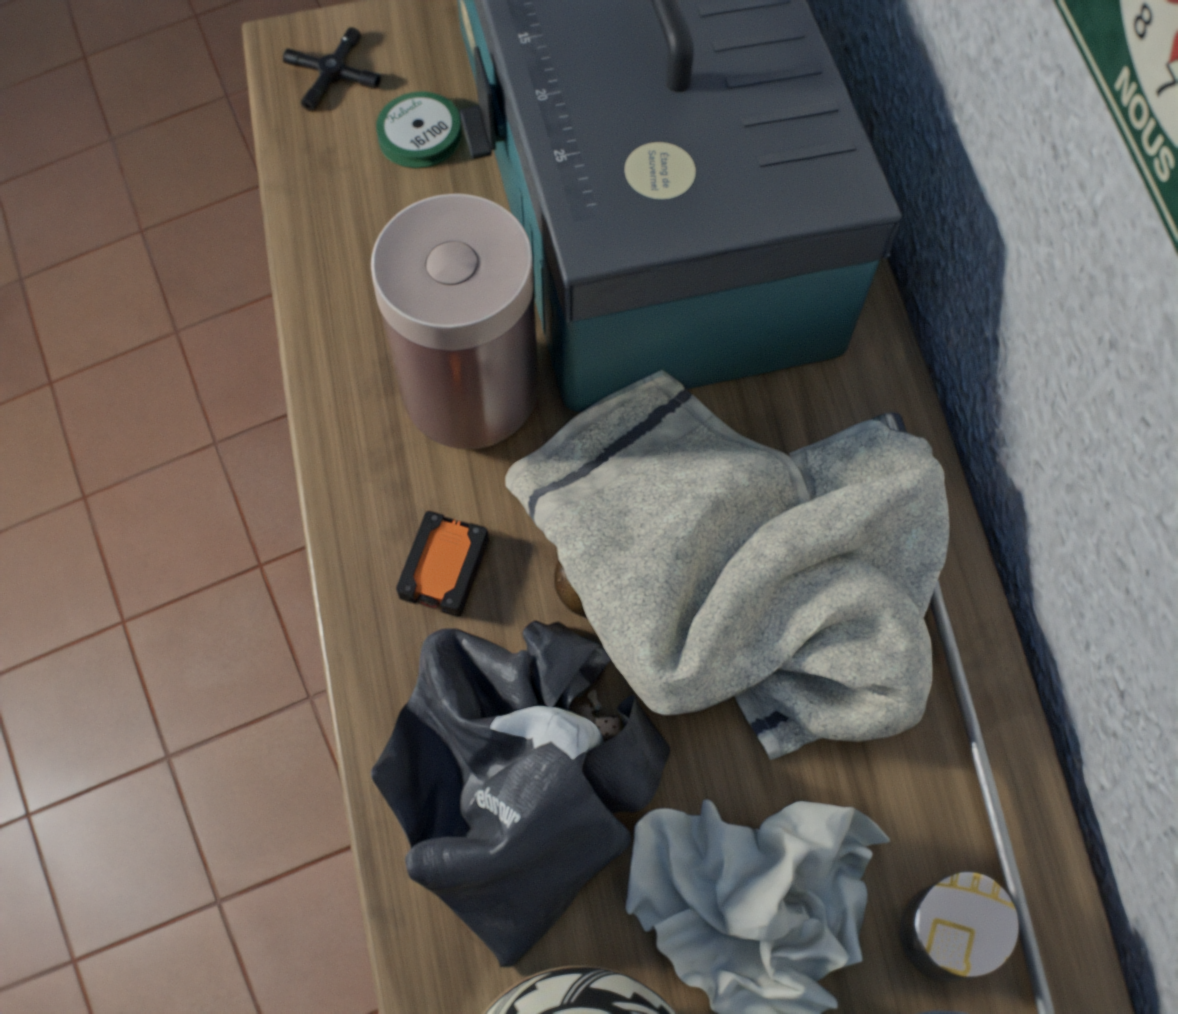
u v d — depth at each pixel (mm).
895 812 814
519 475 883
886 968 779
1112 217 662
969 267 863
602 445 901
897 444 856
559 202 776
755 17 833
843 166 787
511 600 866
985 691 844
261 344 1877
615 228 769
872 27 937
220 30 2103
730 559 823
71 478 1797
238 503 1786
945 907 745
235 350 1873
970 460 931
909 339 940
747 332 863
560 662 799
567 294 768
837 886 789
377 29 1048
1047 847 806
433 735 828
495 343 771
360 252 965
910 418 917
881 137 971
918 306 971
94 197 1976
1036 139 727
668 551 807
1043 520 826
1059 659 840
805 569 823
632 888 778
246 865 1604
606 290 774
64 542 1762
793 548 804
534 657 803
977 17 764
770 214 773
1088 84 654
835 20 1011
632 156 788
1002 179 783
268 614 1725
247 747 1659
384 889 796
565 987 688
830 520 814
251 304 1904
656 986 775
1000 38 741
